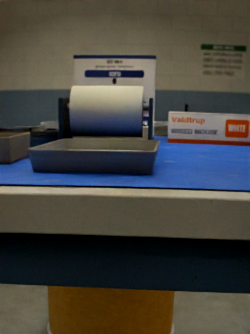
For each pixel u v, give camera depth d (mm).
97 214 357
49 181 398
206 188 374
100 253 406
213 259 399
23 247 411
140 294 1845
